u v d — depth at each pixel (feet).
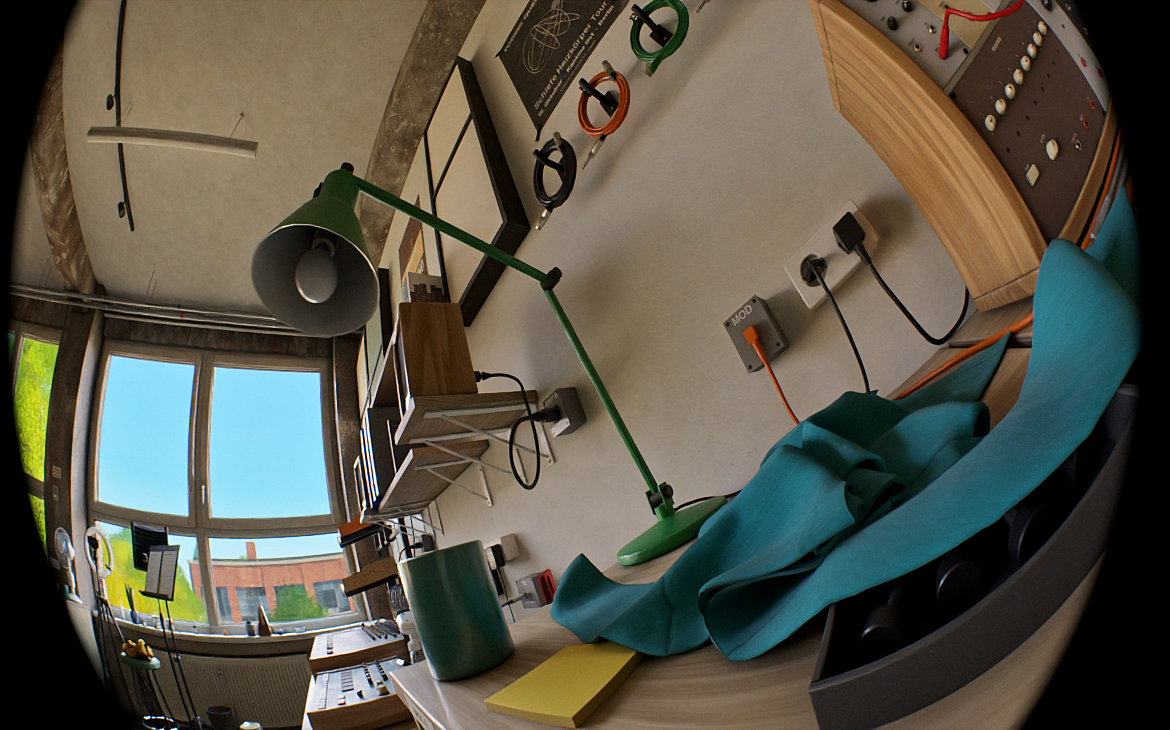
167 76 2.368
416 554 5.323
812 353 1.375
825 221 1.343
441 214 4.153
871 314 1.171
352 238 0.821
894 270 1.090
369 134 6.345
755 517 0.559
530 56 3.335
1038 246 0.233
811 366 1.374
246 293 7.216
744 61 1.633
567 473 2.522
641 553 1.253
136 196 3.075
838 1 0.574
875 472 0.364
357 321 1.033
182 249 4.935
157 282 4.755
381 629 3.057
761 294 1.584
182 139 2.943
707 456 1.735
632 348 2.164
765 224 1.576
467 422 2.609
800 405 1.398
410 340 2.387
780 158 1.509
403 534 4.781
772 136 1.537
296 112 5.020
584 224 2.548
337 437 8.307
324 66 4.725
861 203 1.205
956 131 0.393
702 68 1.845
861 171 1.195
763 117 1.569
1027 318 0.277
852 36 0.590
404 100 5.384
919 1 0.393
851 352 1.234
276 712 2.904
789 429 1.425
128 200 2.878
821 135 1.337
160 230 4.122
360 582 4.294
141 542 2.183
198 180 4.322
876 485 0.321
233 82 3.659
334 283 0.889
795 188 1.455
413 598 0.694
